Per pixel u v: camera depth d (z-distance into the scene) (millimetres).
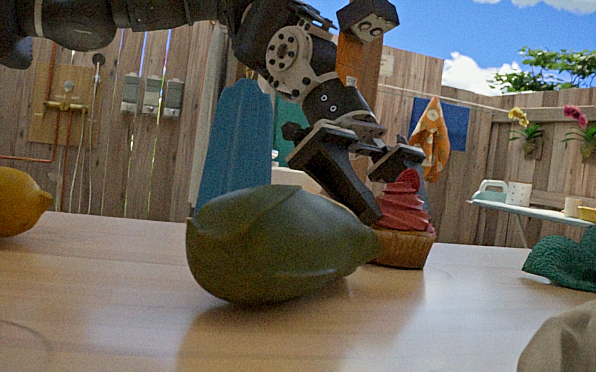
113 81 2862
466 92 3569
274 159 3063
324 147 394
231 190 1953
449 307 304
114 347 183
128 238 387
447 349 228
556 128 2988
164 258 339
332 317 259
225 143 1909
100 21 636
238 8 585
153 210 3014
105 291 248
